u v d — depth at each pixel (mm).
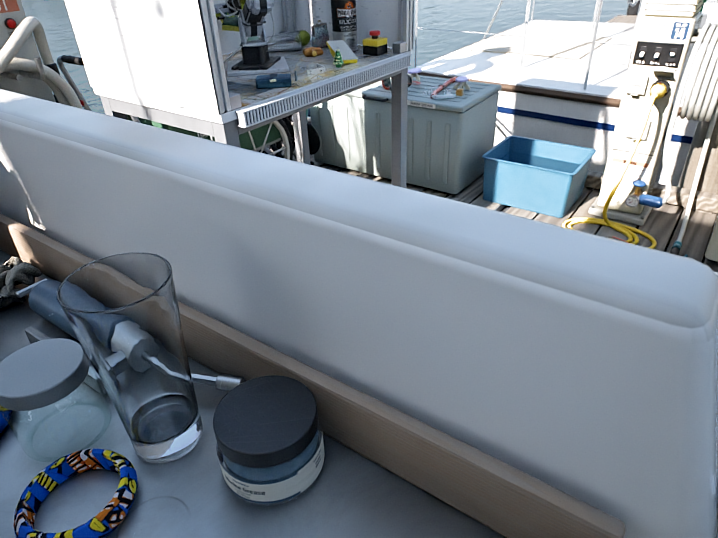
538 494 329
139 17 1432
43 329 584
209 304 512
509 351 320
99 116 566
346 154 3088
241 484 380
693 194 2466
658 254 294
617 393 289
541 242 310
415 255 329
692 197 2466
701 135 2508
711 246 2121
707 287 273
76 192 569
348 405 404
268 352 448
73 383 415
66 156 543
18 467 431
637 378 278
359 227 349
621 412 293
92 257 625
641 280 274
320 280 395
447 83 2843
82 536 361
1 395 395
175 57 1419
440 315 340
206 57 1343
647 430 289
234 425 382
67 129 536
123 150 484
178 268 514
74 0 1568
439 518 381
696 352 257
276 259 415
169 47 1412
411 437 375
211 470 422
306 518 385
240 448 365
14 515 381
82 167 534
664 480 298
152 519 388
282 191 388
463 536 369
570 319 285
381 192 377
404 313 358
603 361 285
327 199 371
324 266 384
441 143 2691
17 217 711
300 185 392
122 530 382
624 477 313
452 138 2642
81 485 415
